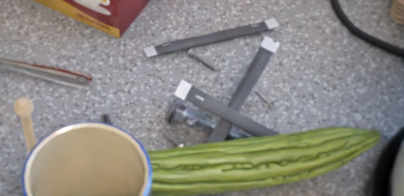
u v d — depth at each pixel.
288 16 0.816
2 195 0.704
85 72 0.778
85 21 0.809
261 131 0.717
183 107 0.737
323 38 0.800
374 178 0.685
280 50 0.792
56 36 0.802
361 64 0.782
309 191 0.705
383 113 0.750
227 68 0.780
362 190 0.706
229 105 0.726
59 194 0.666
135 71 0.778
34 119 0.748
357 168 0.718
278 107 0.754
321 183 0.710
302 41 0.798
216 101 0.717
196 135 0.738
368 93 0.763
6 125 0.744
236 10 0.820
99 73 0.777
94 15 0.796
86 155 0.649
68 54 0.790
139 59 0.786
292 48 0.793
